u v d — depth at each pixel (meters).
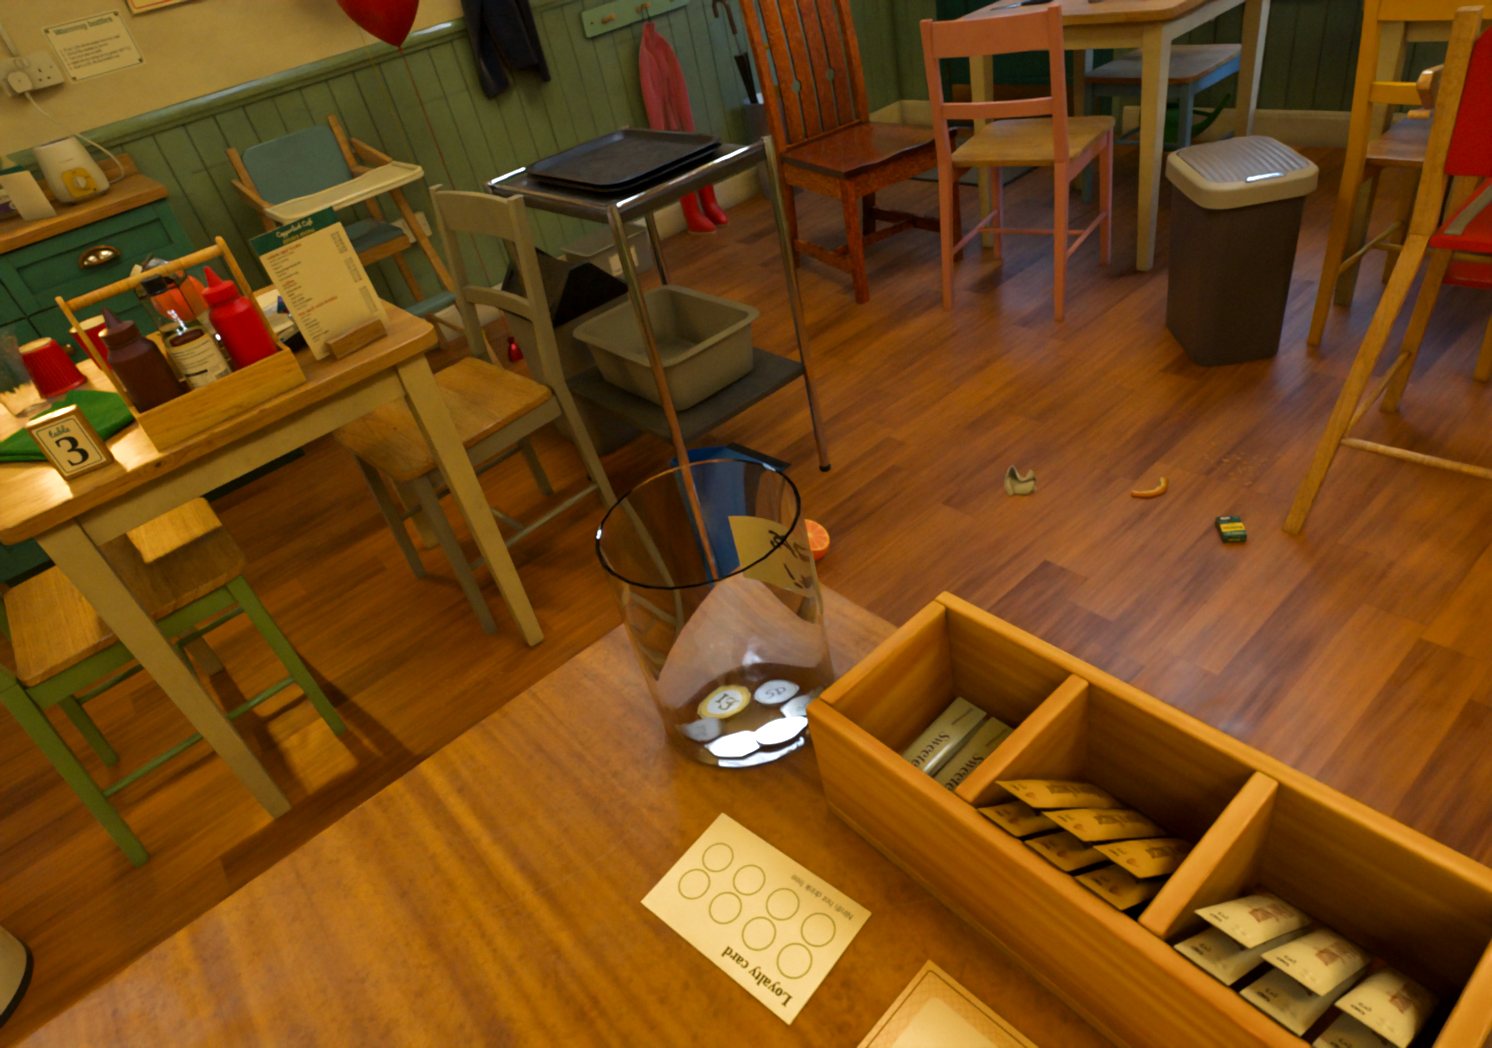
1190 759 0.330
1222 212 2.070
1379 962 0.307
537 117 3.523
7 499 1.343
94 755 1.992
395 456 1.853
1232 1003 0.251
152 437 1.358
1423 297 1.801
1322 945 0.276
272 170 2.871
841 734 0.356
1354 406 1.608
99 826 1.811
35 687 1.499
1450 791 1.293
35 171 2.639
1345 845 0.294
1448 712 1.393
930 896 0.368
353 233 2.964
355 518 2.600
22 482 1.384
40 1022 1.475
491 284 3.634
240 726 1.968
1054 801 0.318
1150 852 0.299
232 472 1.470
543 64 3.355
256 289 3.107
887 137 3.054
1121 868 0.301
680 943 0.374
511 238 1.871
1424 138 2.056
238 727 1.966
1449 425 1.929
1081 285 2.823
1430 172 1.391
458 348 3.508
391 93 3.167
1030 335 2.633
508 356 3.286
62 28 2.571
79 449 1.341
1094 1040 0.314
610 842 0.422
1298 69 3.262
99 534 1.380
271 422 1.436
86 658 1.534
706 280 3.537
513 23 3.207
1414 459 1.571
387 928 0.410
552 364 1.942
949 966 0.344
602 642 0.536
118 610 1.419
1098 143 2.622
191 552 1.707
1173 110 3.531
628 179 1.742
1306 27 3.179
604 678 0.511
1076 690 0.349
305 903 0.430
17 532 1.272
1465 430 1.906
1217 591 1.690
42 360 1.657
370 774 1.769
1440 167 1.378
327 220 1.495
